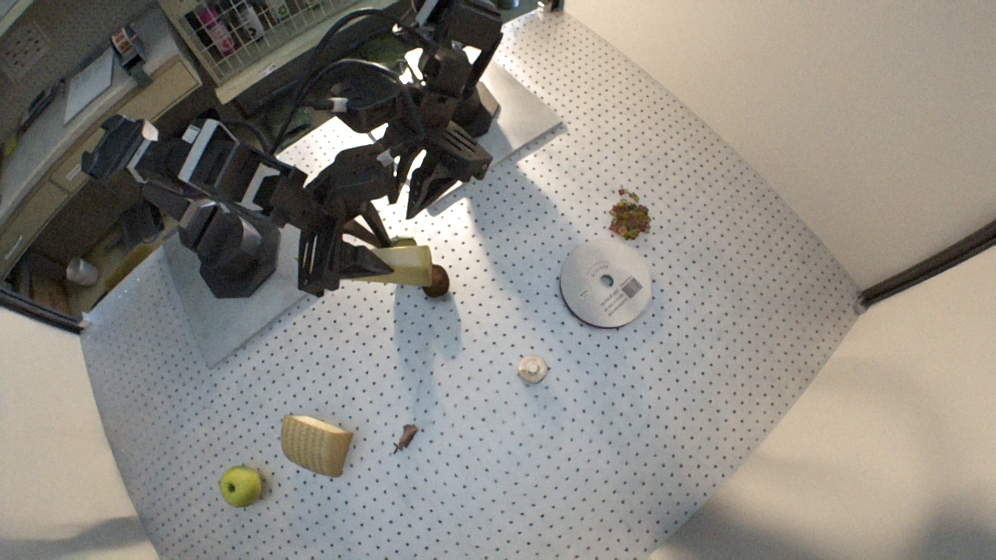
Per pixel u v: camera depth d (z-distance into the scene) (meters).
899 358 0.519
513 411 0.743
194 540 0.641
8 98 0.774
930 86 0.442
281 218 0.348
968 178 0.456
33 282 1.226
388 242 0.487
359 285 0.824
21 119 0.846
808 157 0.757
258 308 0.794
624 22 0.953
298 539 0.657
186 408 0.734
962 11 0.318
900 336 0.564
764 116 0.795
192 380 0.755
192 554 0.630
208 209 0.687
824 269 0.830
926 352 0.459
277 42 1.252
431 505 0.686
